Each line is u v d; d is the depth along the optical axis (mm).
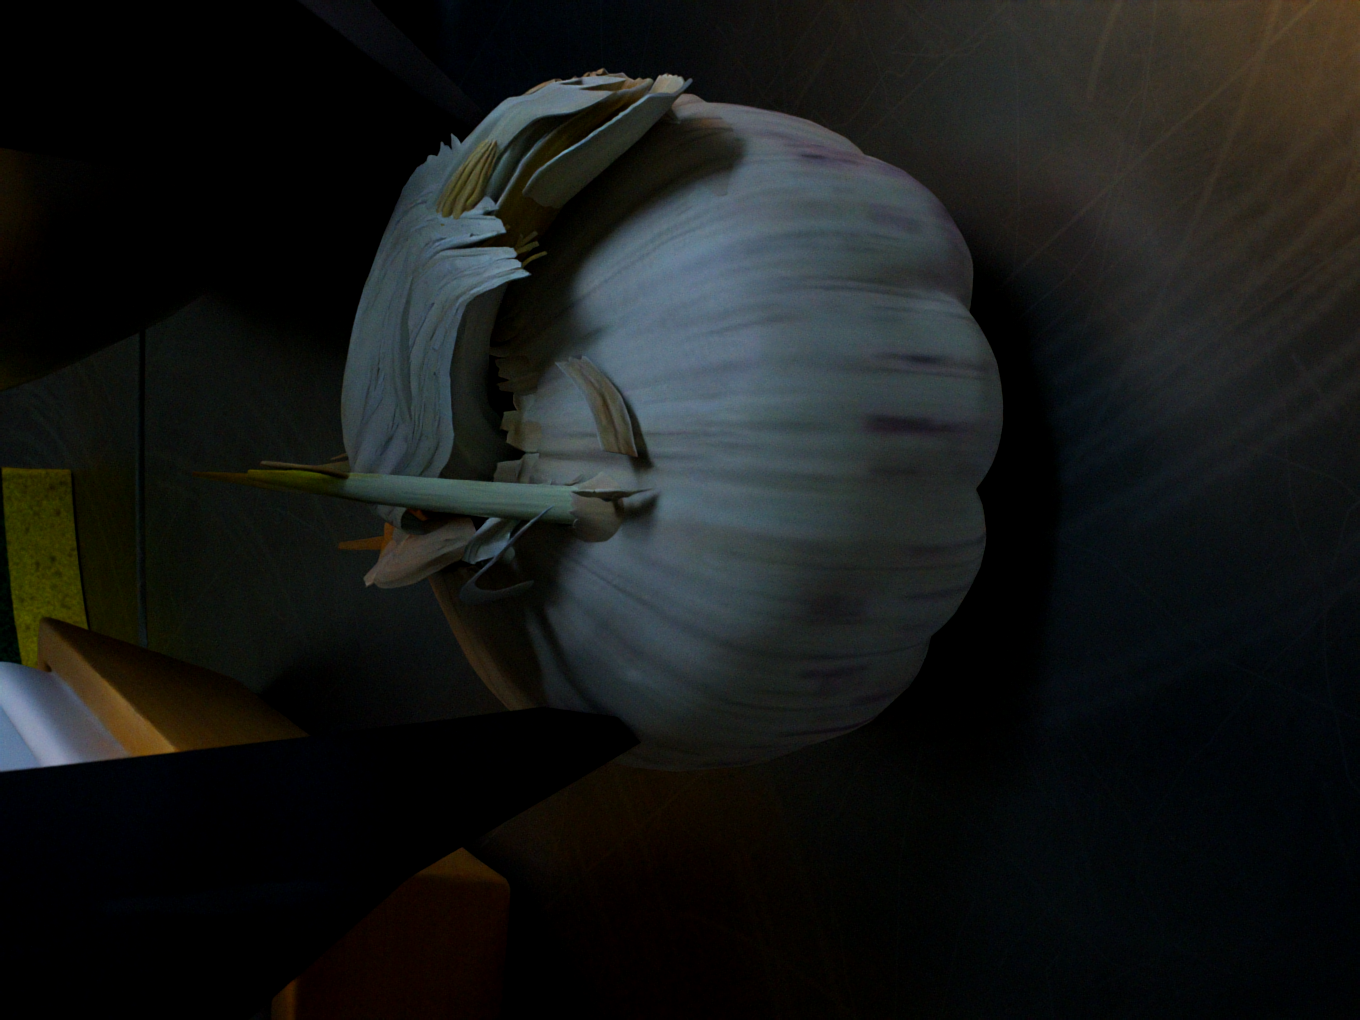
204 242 265
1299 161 120
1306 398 121
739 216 129
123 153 145
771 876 175
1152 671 133
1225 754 127
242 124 144
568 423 133
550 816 212
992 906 148
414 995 204
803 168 133
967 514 136
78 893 81
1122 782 136
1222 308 127
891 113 158
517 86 218
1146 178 133
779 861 174
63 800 82
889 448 129
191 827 90
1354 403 117
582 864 206
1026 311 145
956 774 152
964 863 151
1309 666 121
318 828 100
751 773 178
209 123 143
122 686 250
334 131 147
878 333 130
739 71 178
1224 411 127
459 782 115
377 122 147
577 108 125
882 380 129
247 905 92
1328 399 119
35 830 80
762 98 175
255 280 297
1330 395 119
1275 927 123
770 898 175
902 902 158
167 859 88
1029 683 145
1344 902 117
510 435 135
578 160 128
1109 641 137
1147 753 134
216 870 91
